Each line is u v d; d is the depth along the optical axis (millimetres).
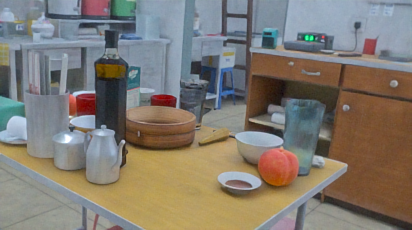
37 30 2910
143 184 863
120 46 3279
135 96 1268
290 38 2971
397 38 2524
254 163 1014
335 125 2359
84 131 1047
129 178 889
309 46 2482
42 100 938
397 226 2258
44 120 951
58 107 958
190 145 1125
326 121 2753
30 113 955
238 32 5502
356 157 2294
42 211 2207
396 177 2175
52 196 2382
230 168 977
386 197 2225
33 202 2299
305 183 915
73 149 900
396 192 2188
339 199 2398
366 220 2307
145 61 3528
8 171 2691
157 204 780
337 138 2346
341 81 2296
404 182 2154
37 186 2498
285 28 2983
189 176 918
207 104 4890
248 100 2706
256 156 982
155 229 692
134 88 1256
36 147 971
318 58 2342
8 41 2737
